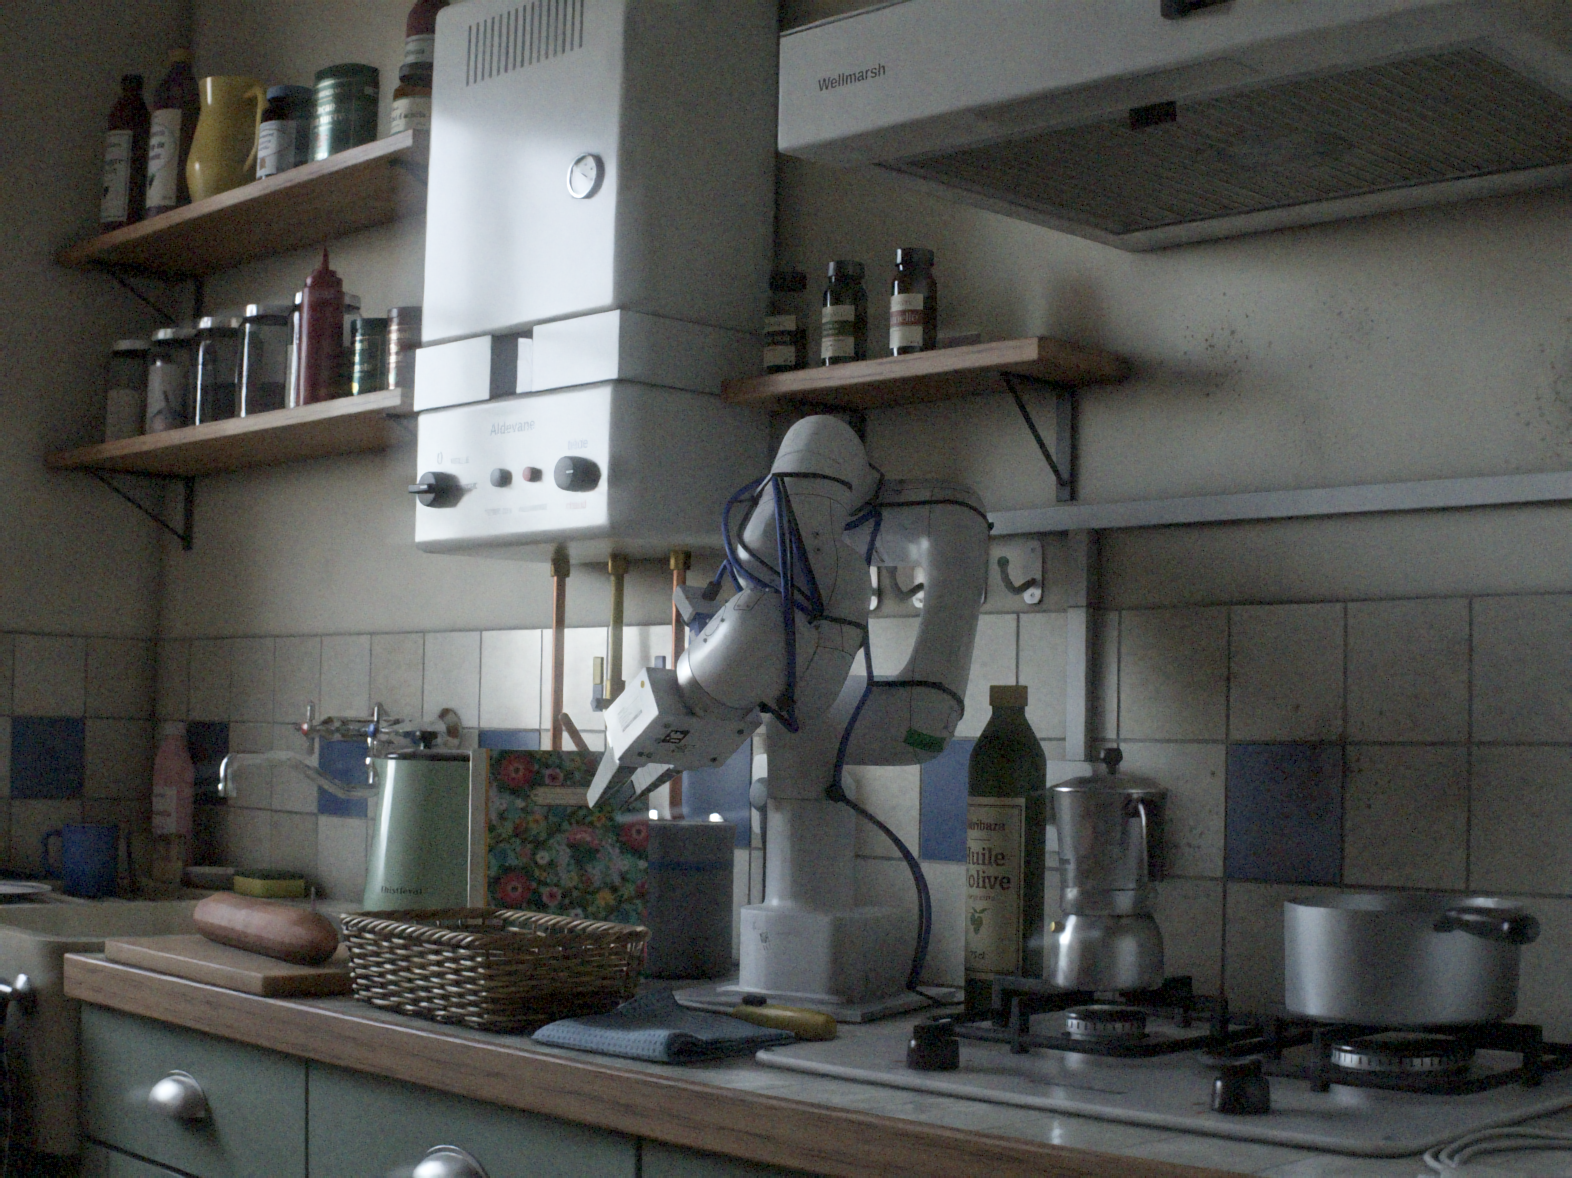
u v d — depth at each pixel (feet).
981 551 6.556
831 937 6.227
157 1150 6.766
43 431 10.280
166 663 10.584
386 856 7.290
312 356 8.771
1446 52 4.558
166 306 10.778
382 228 9.496
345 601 9.519
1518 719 5.592
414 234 9.316
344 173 8.583
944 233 7.163
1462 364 5.794
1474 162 5.471
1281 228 6.222
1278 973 6.070
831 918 6.230
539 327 7.458
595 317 7.248
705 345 7.422
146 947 6.824
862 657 7.283
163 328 10.764
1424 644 5.807
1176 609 6.400
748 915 6.390
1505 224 5.715
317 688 9.596
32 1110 7.231
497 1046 5.438
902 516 6.594
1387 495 5.899
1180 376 6.465
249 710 9.999
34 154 10.264
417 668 9.062
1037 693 6.752
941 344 6.650
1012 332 6.936
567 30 7.457
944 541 6.485
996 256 6.999
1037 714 6.747
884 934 6.338
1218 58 4.655
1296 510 6.107
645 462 7.216
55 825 10.229
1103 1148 4.193
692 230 7.396
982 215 7.050
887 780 7.172
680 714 6.203
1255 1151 4.144
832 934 6.228
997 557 6.929
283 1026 6.135
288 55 10.183
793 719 6.114
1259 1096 4.410
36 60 10.271
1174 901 6.340
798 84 5.518
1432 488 5.800
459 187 7.845
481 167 7.758
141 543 10.647
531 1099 5.321
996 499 6.946
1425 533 5.852
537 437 7.428
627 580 8.185
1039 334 6.857
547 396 7.407
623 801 6.667
